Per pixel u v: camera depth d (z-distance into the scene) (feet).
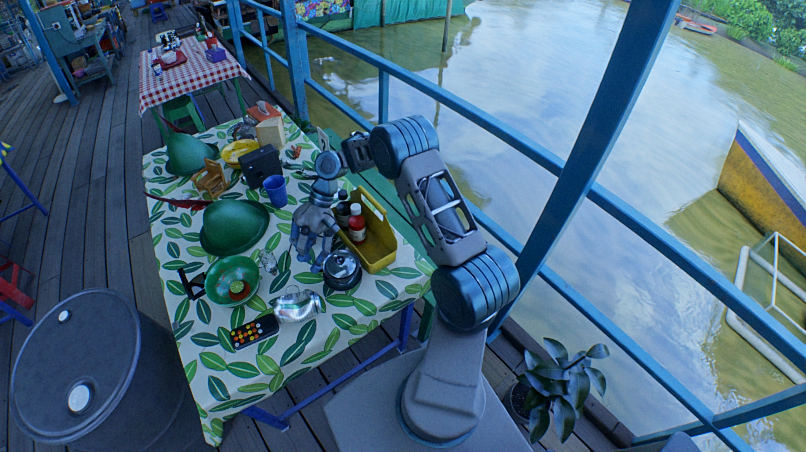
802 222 7.247
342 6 19.605
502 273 1.553
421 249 4.341
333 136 6.178
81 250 5.421
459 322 1.584
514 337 4.743
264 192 3.588
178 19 20.924
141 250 5.618
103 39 14.170
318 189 2.408
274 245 3.059
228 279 2.679
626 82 1.866
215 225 2.772
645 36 1.626
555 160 3.042
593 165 2.355
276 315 2.382
